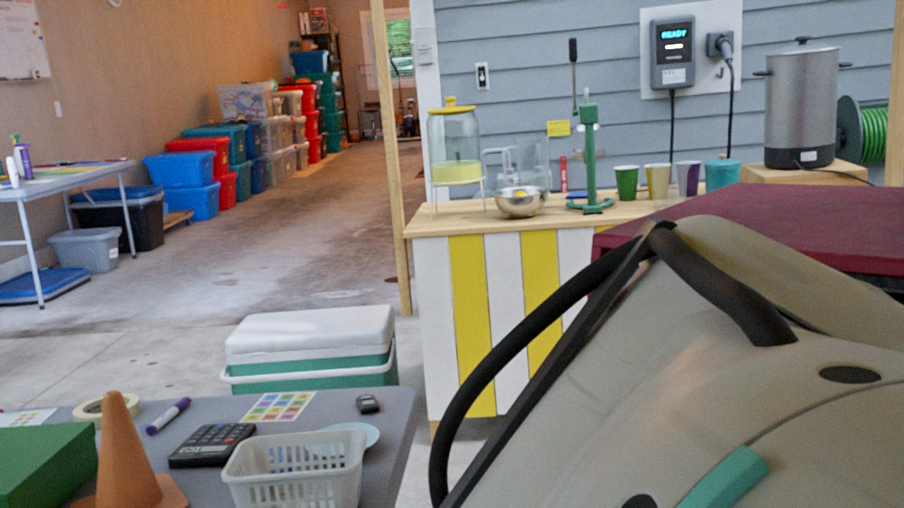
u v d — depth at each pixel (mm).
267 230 7514
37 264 6561
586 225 2858
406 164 11388
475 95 4393
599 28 4280
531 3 4277
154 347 4525
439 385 3037
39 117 6757
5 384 4181
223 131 9022
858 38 4205
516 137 4431
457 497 248
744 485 116
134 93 8331
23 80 6475
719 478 117
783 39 4221
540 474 218
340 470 1184
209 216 8294
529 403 243
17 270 6323
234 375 3192
